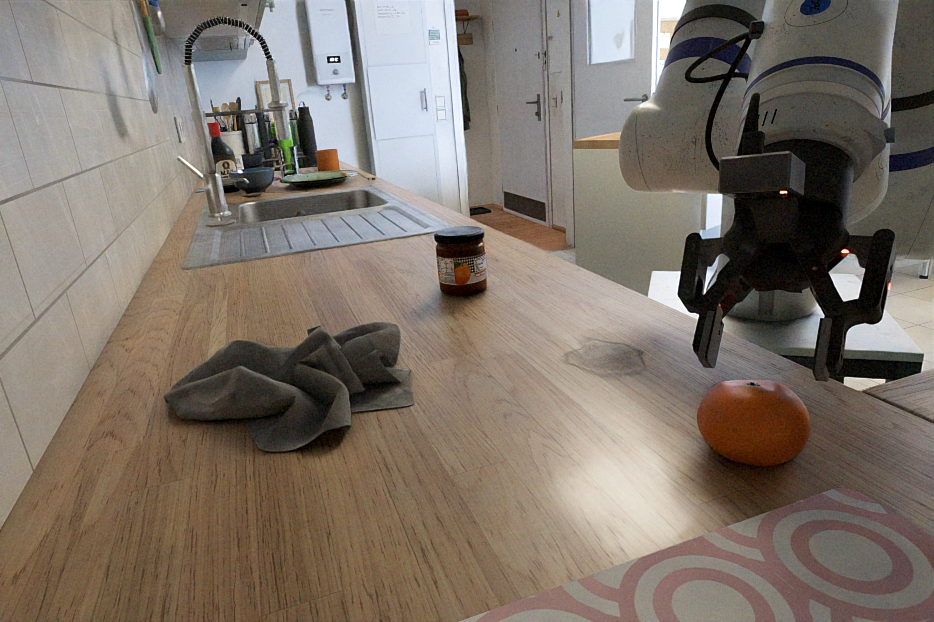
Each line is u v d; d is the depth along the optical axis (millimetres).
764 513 351
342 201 1837
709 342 436
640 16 3458
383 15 3559
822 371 388
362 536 364
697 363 549
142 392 582
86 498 423
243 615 314
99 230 785
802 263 418
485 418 485
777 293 1107
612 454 425
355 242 1126
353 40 3691
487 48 5997
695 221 2443
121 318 809
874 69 446
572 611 296
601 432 453
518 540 350
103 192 845
